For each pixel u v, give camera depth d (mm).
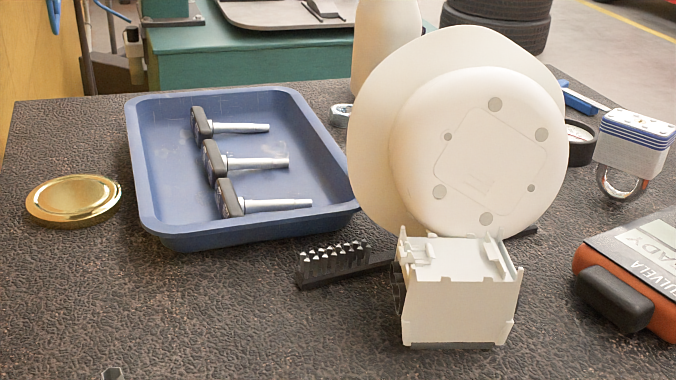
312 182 542
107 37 3525
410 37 637
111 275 427
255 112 645
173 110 616
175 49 1492
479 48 419
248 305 410
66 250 447
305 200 501
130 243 458
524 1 3478
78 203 479
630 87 3376
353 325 400
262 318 400
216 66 1553
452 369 374
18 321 385
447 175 381
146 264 439
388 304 419
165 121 616
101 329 383
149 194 460
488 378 370
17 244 449
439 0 4696
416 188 381
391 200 436
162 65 1508
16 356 361
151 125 609
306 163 570
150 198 456
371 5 645
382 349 384
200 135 566
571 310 426
